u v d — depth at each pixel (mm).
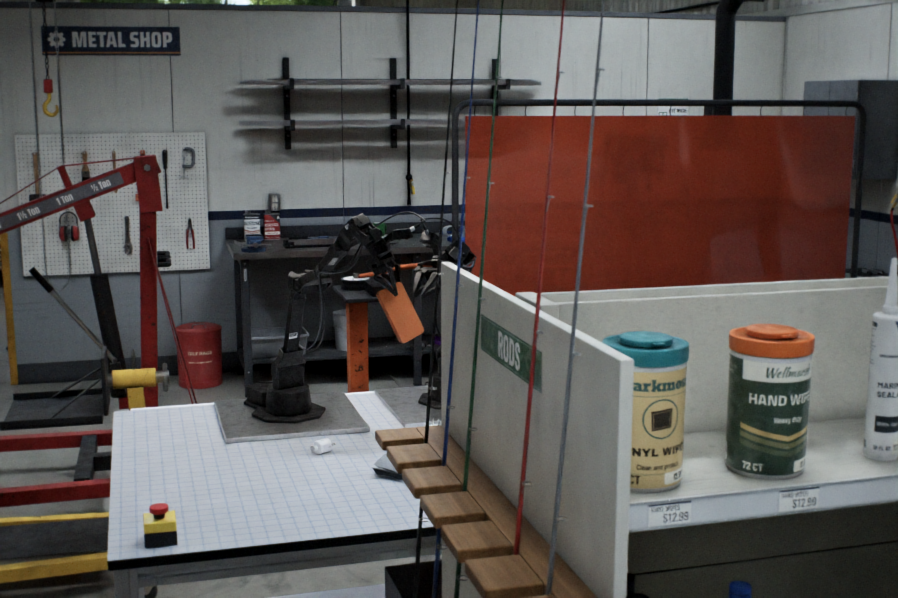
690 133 4437
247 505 2559
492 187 4260
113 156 6985
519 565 1488
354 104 7378
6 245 6959
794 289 1858
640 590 1780
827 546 1861
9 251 6972
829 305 1779
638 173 4413
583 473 1420
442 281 2081
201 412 3333
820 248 4686
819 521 1847
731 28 6984
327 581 4191
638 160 4403
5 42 6753
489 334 1797
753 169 4542
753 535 1818
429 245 2977
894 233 6733
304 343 7065
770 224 4605
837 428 1766
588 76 7768
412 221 7620
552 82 7707
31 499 4644
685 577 1798
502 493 1765
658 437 1461
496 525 1632
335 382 7197
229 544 2331
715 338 1735
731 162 4510
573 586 1422
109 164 7014
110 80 6952
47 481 5296
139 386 4161
